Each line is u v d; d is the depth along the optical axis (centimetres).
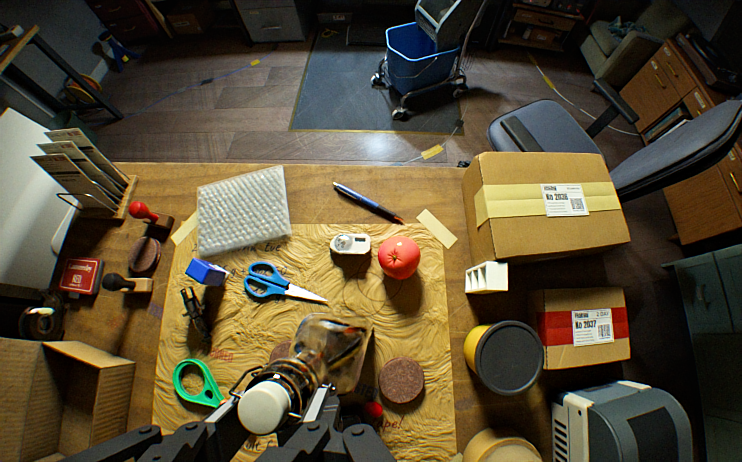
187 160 137.6
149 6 155.8
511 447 26.2
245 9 156.3
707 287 99.7
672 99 132.3
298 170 47.5
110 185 37.8
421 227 44.7
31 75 105.5
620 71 163.4
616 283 125.9
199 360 31.6
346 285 39.5
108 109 134.9
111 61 169.2
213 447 7.6
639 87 157.7
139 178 43.5
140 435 6.3
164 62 172.8
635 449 19.2
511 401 33.3
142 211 34.7
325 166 48.3
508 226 34.9
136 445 5.8
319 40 190.1
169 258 37.9
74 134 31.0
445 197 47.5
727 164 99.9
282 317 36.4
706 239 115.2
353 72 176.6
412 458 29.1
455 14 117.3
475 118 166.9
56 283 32.1
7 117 44.5
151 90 159.3
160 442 6.7
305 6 178.7
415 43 155.8
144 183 43.2
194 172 45.3
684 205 125.3
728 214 98.5
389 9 215.3
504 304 40.0
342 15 194.9
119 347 30.2
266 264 39.0
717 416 77.1
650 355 108.3
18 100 99.2
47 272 41.6
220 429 8.3
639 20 162.3
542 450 29.9
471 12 120.4
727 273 90.2
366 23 188.6
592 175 39.8
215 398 29.0
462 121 164.6
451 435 30.8
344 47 187.9
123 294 34.0
